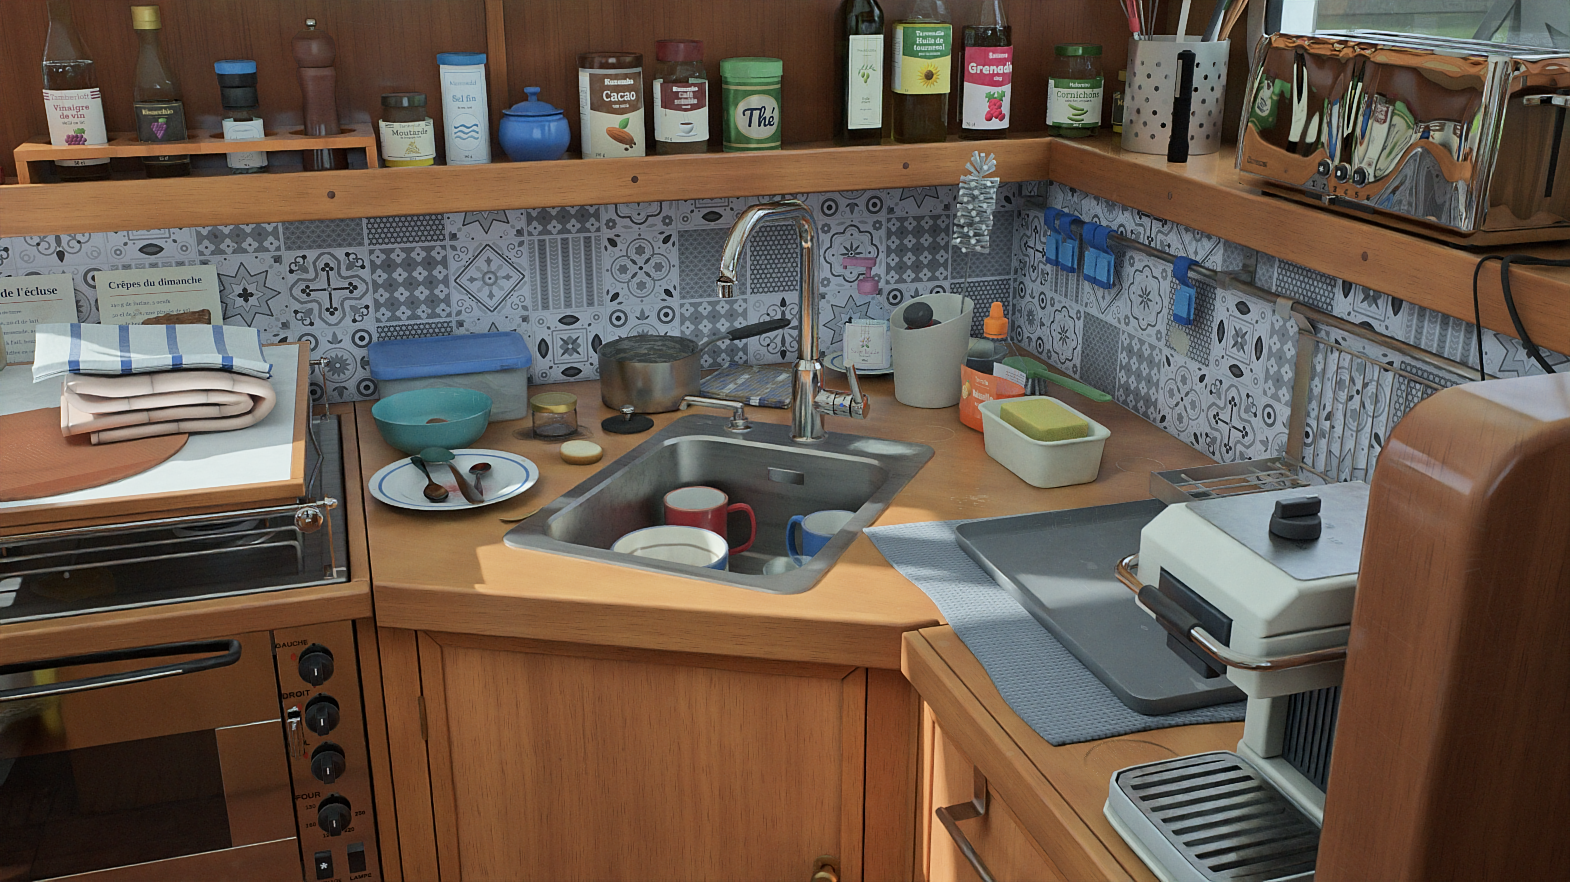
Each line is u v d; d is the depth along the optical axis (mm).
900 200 2175
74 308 1869
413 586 1442
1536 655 791
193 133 1814
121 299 1883
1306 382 1605
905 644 1356
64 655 1378
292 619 1434
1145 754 1158
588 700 1482
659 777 1497
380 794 1551
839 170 1963
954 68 2134
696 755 1481
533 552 1533
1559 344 1218
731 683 1446
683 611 1397
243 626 1421
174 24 1807
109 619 1385
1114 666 1284
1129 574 989
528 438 1872
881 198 2165
